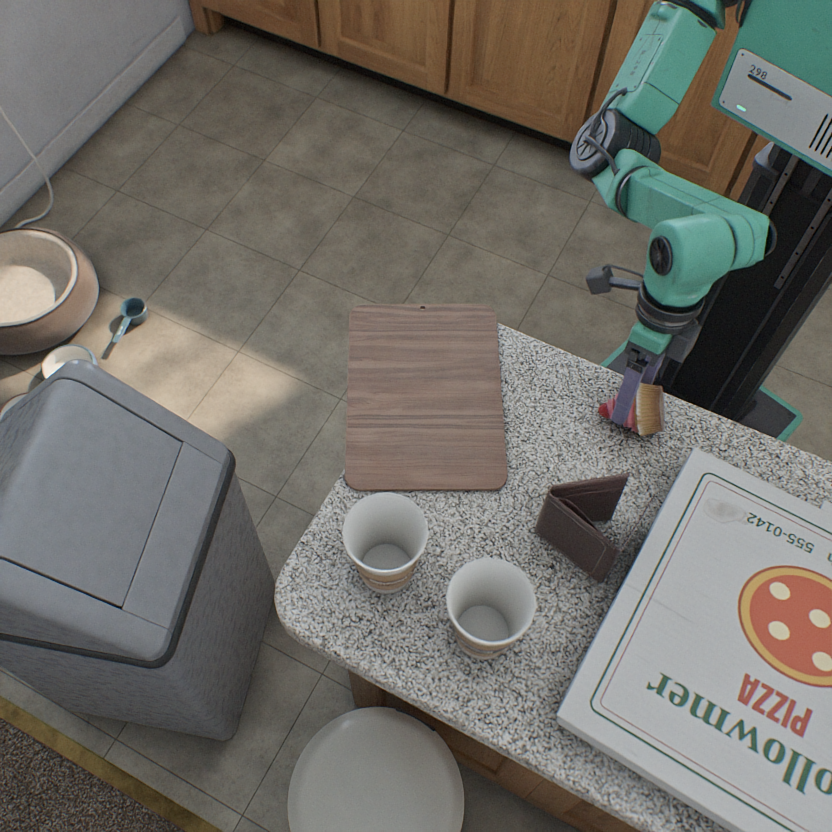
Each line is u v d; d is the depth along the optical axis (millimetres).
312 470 2096
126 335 2287
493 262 2417
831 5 973
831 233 1373
